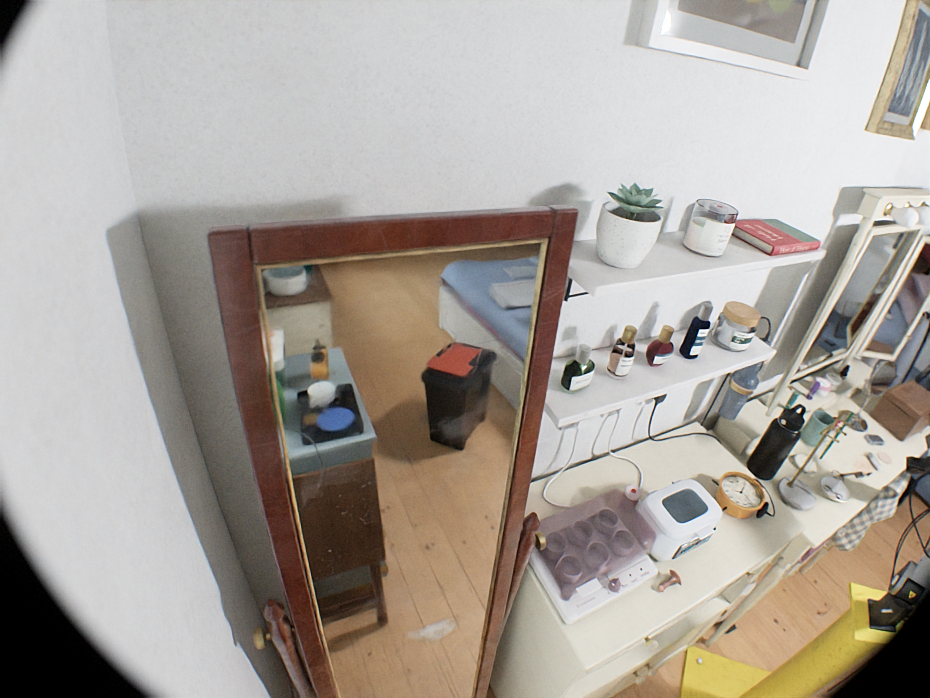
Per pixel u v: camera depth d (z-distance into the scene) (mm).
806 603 1705
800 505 1245
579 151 748
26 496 190
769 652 1528
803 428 1509
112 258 403
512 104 656
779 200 1070
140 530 357
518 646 1093
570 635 849
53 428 241
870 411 1674
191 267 573
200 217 549
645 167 828
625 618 887
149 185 505
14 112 221
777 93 886
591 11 636
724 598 1328
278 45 496
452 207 697
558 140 720
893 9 927
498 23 590
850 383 1681
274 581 963
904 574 852
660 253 836
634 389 929
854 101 1020
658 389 938
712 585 961
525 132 688
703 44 713
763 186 1014
